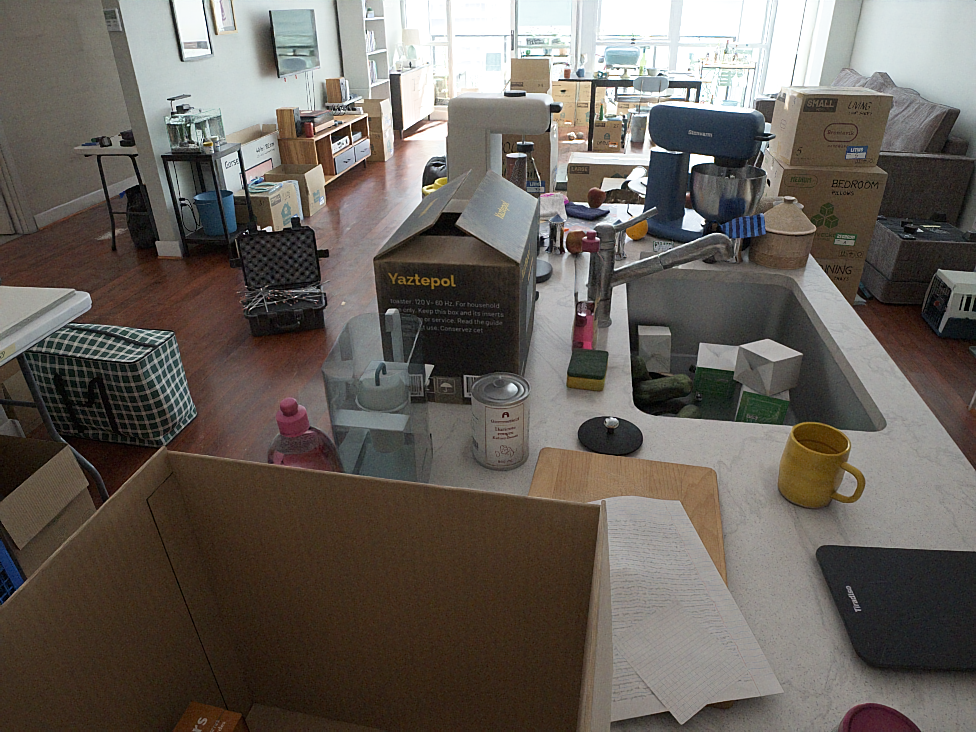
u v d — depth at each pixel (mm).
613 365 1199
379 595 495
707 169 1828
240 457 2458
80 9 5279
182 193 4394
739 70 8201
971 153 3949
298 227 3462
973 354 3066
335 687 572
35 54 4882
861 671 642
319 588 506
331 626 527
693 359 1715
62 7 5089
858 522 830
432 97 9129
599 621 334
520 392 909
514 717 541
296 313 3312
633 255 1707
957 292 3124
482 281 973
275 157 5303
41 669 362
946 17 4291
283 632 545
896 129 4293
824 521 834
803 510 853
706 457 957
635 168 4662
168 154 4083
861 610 687
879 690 623
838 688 627
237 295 3825
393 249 1019
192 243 4365
